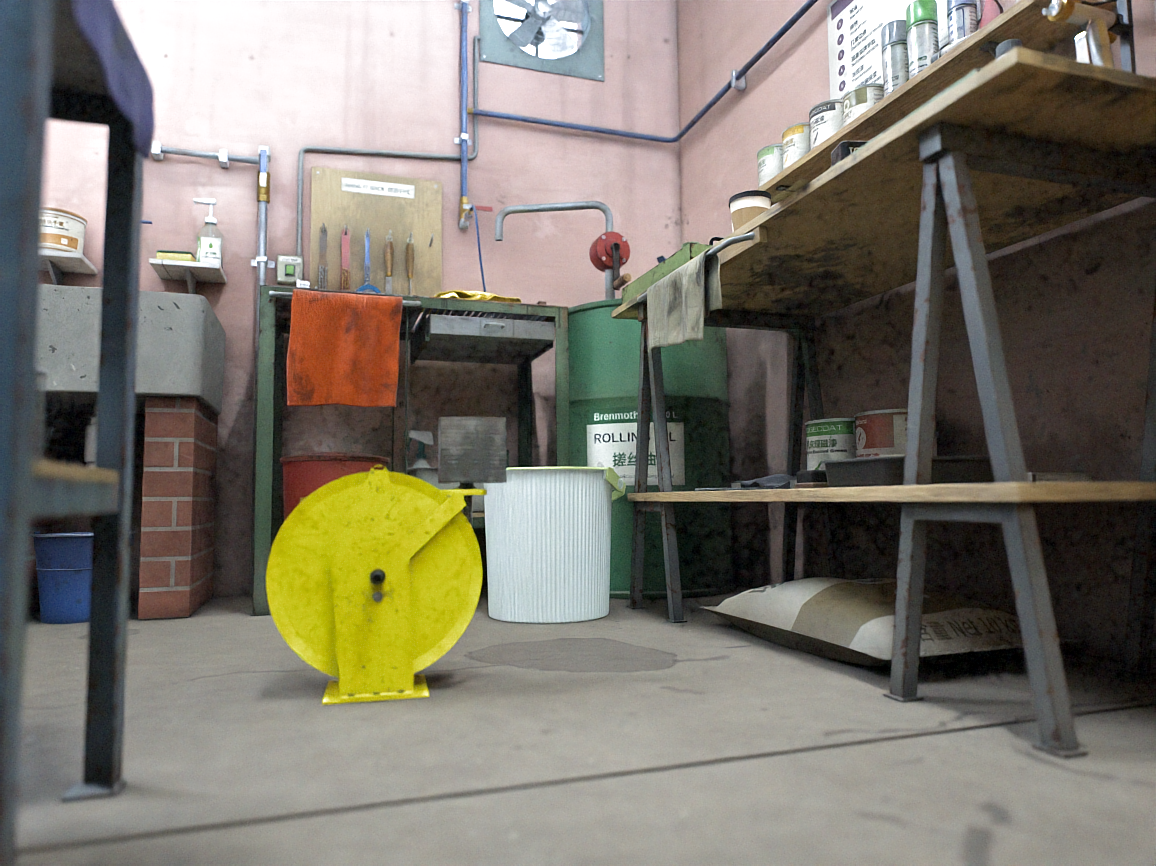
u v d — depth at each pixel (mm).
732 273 1721
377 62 2696
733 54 2647
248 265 2511
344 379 2035
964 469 1186
